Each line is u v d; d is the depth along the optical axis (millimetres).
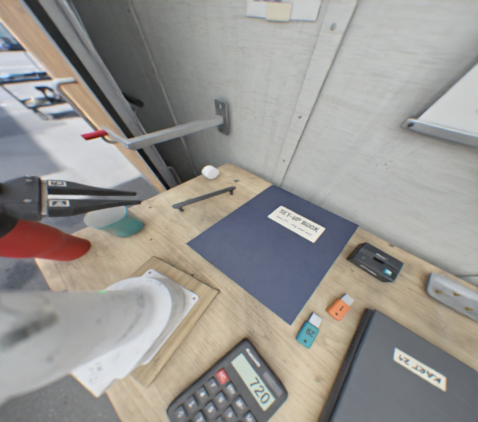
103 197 1493
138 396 230
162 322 220
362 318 297
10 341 84
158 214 438
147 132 1077
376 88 259
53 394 726
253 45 322
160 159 510
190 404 218
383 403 217
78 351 119
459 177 276
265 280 301
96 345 136
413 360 246
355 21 224
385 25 211
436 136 237
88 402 716
